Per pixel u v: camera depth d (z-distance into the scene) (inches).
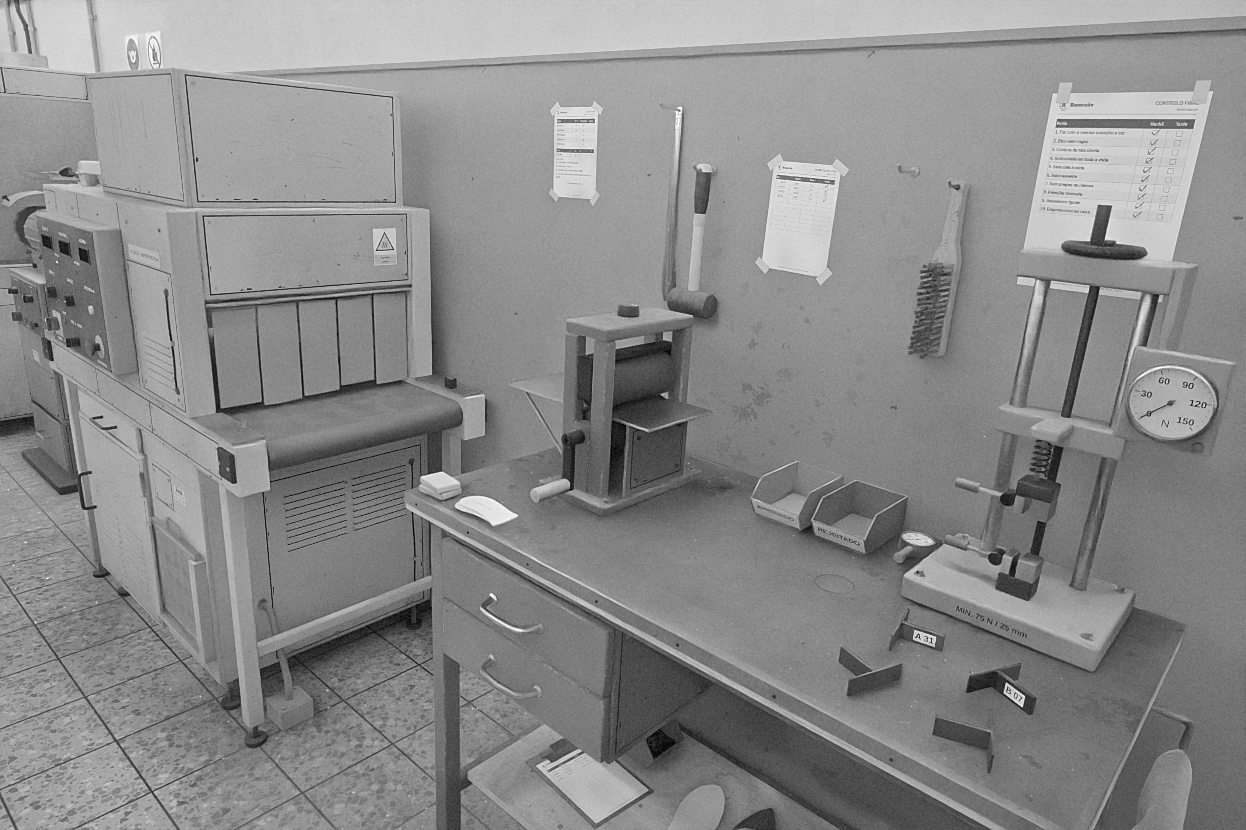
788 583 51.34
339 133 82.27
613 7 71.56
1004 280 54.05
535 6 77.77
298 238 80.14
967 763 36.44
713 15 65.02
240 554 77.33
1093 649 43.37
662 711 58.03
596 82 74.46
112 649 97.85
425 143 93.22
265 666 89.77
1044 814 33.76
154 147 75.90
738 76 64.53
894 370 60.39
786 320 65.76
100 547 106.83
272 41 111.89
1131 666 44.58
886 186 58.20
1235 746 50.12
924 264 54.37
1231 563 48.47
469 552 60.02
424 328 93.64
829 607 48.80
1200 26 44.64
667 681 57.55
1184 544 49.92
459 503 60.09
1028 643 45.62
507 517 57.82
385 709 90.22
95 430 98.05
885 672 41.49
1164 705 52.36
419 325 93.04
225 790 77.76
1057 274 45.78
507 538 55.14
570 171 78.70
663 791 69.59
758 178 65.04
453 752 68.78
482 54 84.01
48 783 77.36
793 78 61.43
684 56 67.57
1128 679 43.38
